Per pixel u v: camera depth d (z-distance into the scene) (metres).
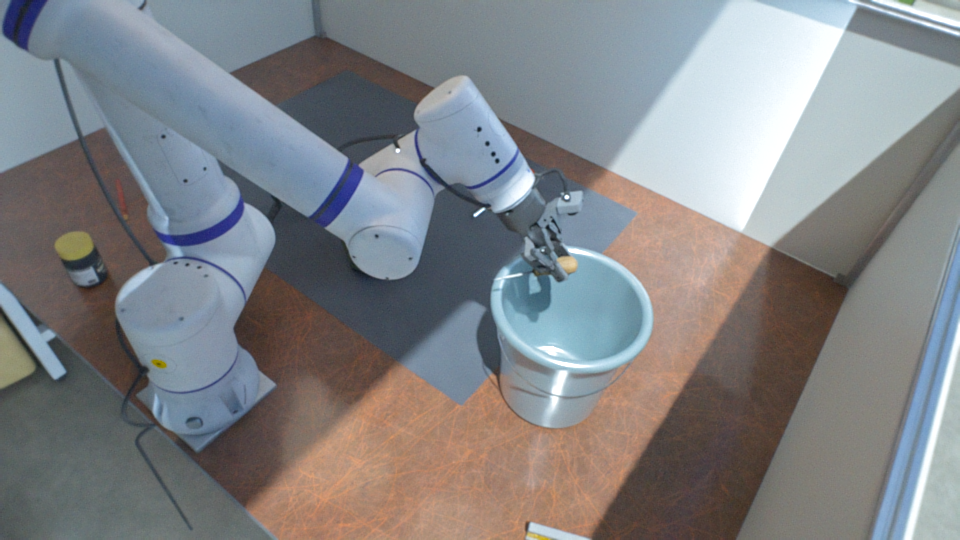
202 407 1.131
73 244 1.337
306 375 1.283
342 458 1.164
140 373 1.045
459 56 1.951
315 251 1.527
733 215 1.677
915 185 1.349
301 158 0.800
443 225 1.625
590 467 1.188
